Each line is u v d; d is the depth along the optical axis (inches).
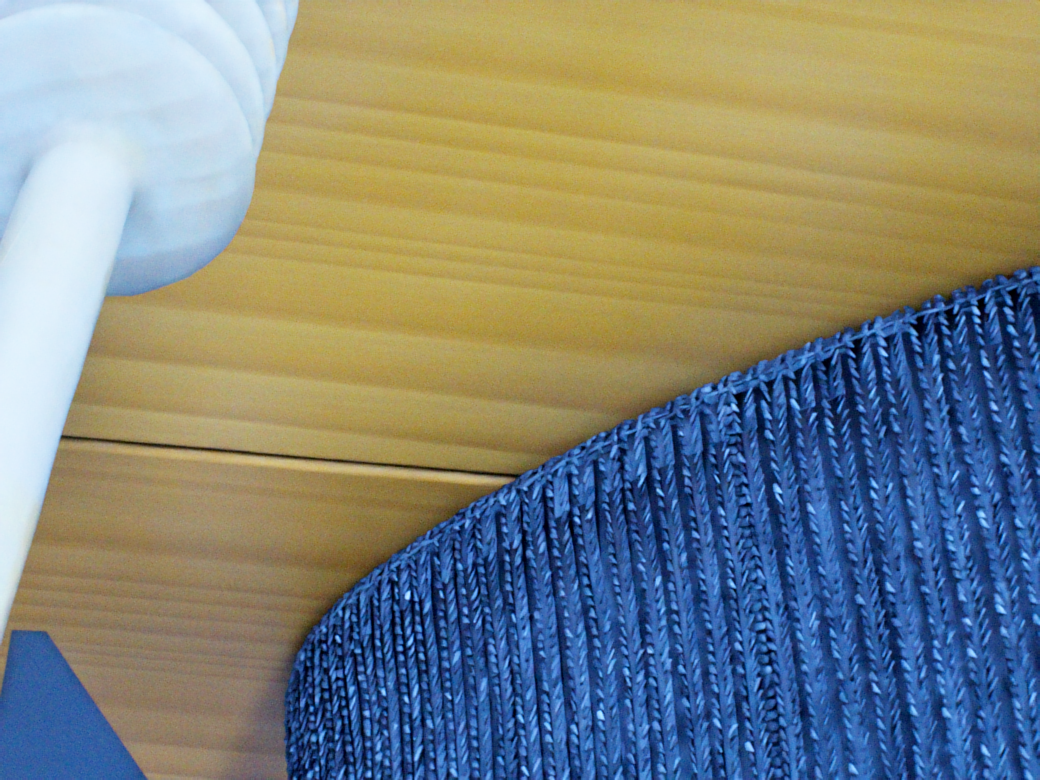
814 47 14.70
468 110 14.99
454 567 17.43
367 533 17.94
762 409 16.42
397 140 15.16
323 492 17.59
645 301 16.25
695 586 16.03
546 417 17.07
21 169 6.48
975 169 15.46
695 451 16.44
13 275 5.92
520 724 16.39
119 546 17.98
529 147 15.23
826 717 14.90
